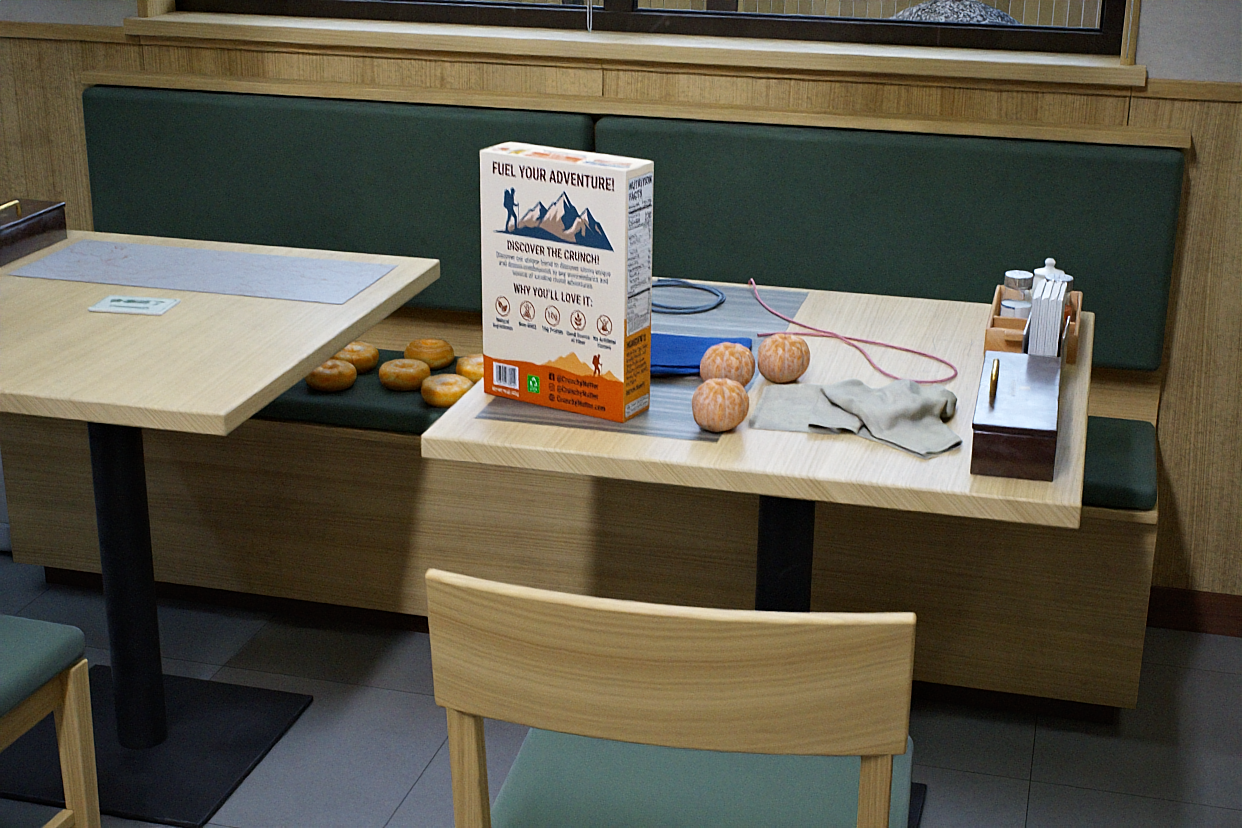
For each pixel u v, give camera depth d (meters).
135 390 2.247
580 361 2.154
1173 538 3.208
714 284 2.727
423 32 3.234
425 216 3.285
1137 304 3.004
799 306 2.619
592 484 2.978
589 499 2.988
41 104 3.509
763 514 2.410
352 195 3.309
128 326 2.498
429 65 3.278
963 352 2.424
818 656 1.499
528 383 2.204
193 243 2.927
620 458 2.052
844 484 1.991
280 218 3.362
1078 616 2.834
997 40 3.103
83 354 2.379
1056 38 3.077
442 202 3.267
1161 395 3.129
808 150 3.062
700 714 1.538
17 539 3.320
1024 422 1.990
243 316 2.548
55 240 2.914
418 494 3.070
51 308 2.576
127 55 3.427
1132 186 2.944
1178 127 2.976
